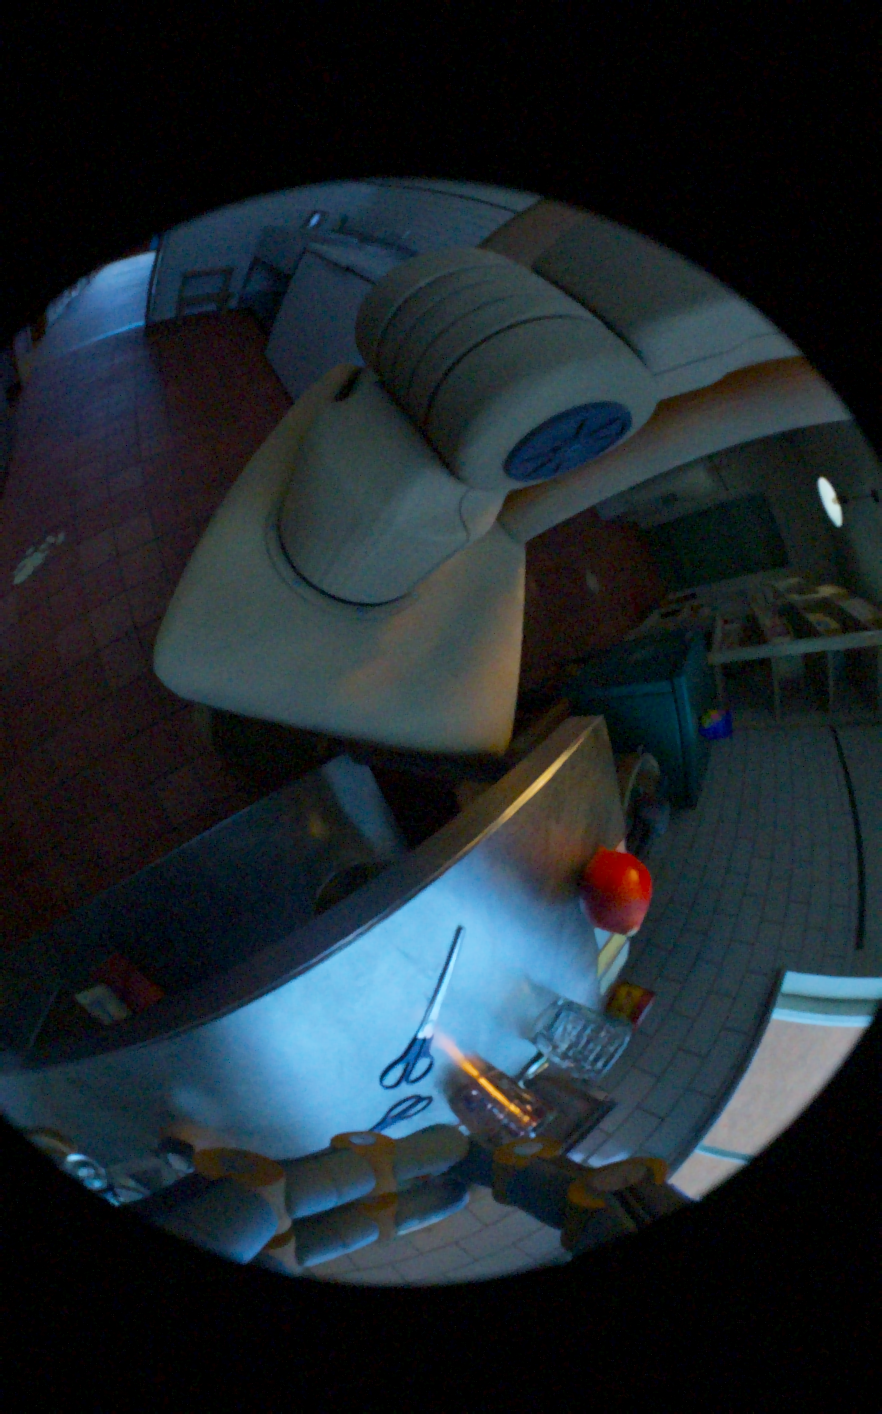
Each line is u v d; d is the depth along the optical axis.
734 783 0.766
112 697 0.726
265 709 0.193
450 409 0.059
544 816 0.226
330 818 0.852
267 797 0.777
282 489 0.167
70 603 0.624
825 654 0.447
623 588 2.314
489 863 0.199
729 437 0.064
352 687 0.195
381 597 0.179
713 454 1.449
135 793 0.756
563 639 1.713
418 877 0.188
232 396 0.819
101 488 0.614
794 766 0.562
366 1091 0.146
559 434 0.061
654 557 3.116
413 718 0.218
